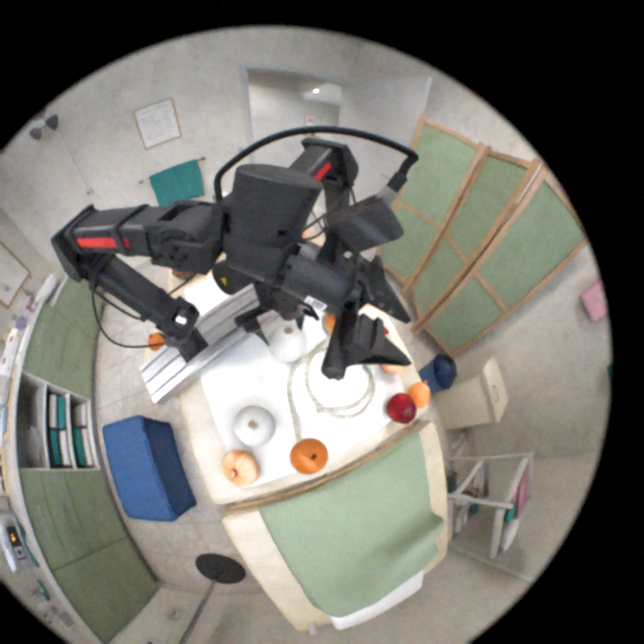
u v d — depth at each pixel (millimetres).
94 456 871
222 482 380
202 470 392
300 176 79
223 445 410
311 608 176
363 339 121
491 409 469
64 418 698
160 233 115
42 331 553
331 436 408
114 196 692
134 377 1218
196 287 579
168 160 650
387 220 67
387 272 1522
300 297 162
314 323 510
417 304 1141
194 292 571
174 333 326
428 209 561
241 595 508
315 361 473
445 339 971
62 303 770
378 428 405
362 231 83
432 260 841
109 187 572
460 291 624
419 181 425
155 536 762
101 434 1050
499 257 239
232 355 486
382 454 370
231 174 1046
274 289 328
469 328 710
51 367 638
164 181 808
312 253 132
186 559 700
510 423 407
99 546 359
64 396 788
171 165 716
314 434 413
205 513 881
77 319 966
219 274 274
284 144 1240
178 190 975
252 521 340
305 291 150
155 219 110
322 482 433
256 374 467
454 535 274
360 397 436
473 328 676
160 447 870
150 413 1121
